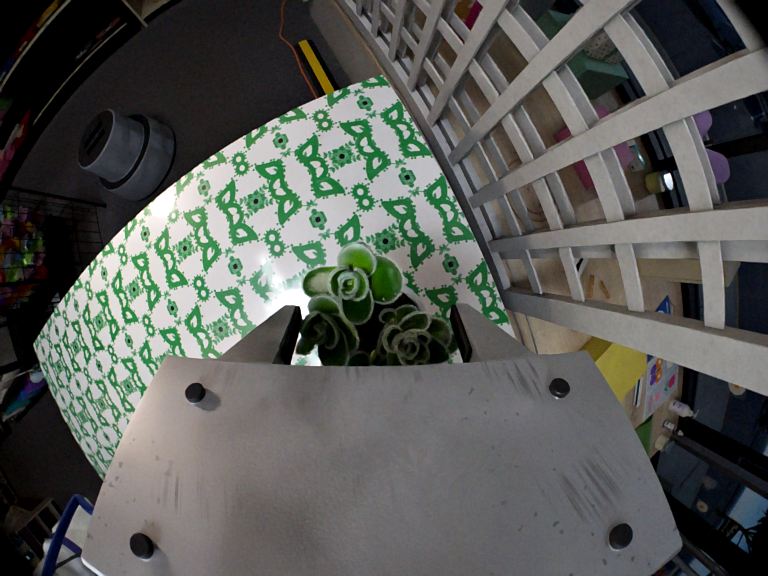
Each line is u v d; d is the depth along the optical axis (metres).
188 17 0.882
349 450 0.053
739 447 0.440
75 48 0.578
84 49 0.628
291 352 0.119
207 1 0.879
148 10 0.725
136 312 0.375
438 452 0.053
